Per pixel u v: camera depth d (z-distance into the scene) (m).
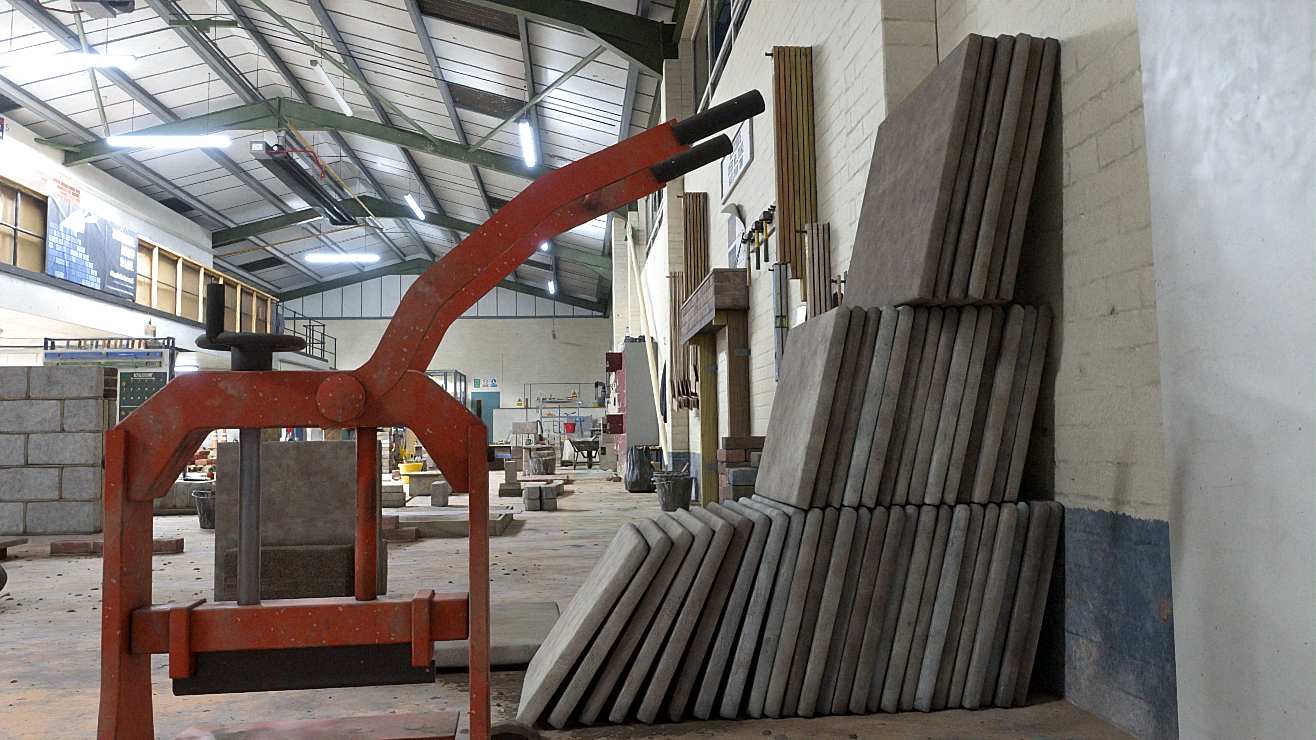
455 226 20.928
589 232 19.834
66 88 12.913
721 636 1.884
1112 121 1.775
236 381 1.154
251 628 1.145
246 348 1.173
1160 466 1.640
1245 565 1.388
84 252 12.157
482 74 12.065
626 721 1.885
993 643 1.935
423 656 1.168
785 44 4.515
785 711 1.883
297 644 1.152
